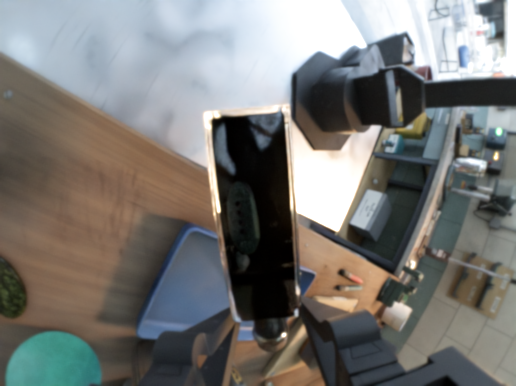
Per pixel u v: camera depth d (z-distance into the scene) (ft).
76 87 0.497
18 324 0.391
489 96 0.555
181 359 0.204
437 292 4.030
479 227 3.835
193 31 0.667
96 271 0.558
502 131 3.743
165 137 0.750
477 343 2.857
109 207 0.547
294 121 1.112
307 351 1.439
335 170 1.462
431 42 8.882
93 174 0.495
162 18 0.581
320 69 1.078
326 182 1.435
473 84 0.576
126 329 0.666
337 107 0.979
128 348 0.686
